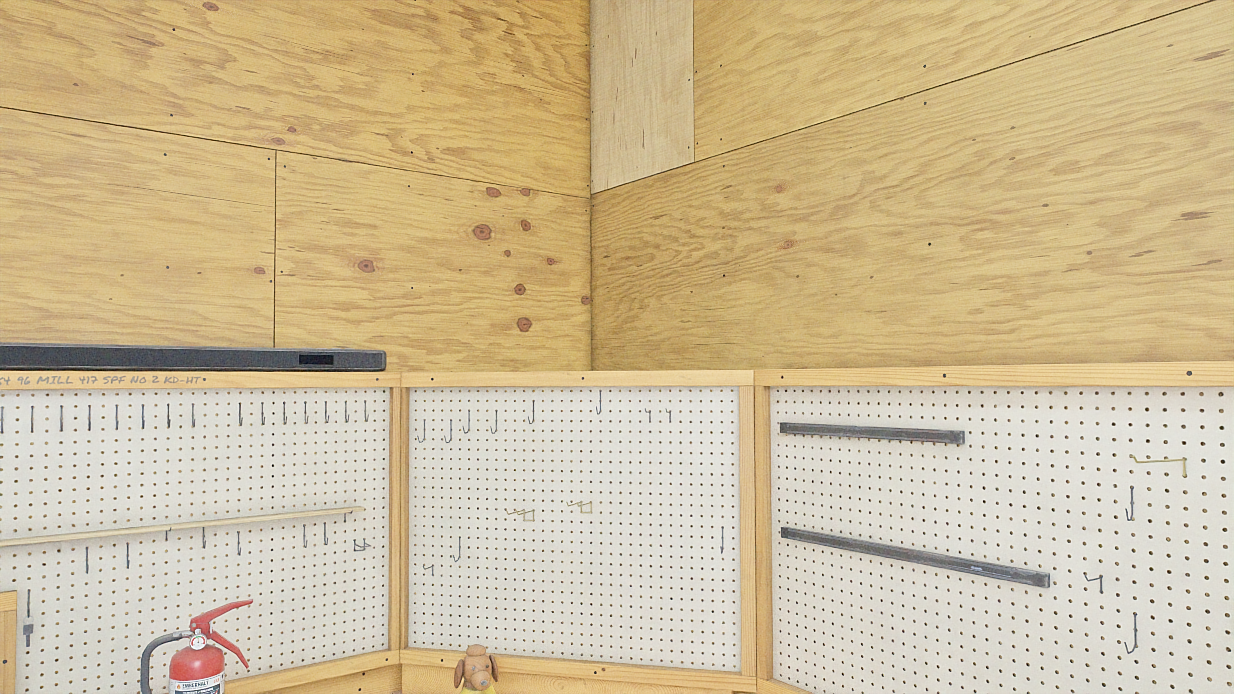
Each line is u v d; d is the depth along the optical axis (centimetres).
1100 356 147.9
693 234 233.6
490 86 252.7
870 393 177.5
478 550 218.8
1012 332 160.6
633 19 257.0
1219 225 134.0
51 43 186.6
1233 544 125.7
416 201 237.3
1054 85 155.1
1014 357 160.3
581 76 272.9
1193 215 136.9
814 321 199.0
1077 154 151.7
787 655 194.4
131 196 195.1
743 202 218.4
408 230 235.6
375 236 229.8
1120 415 138.5
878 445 175.7
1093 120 149.6
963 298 168.8
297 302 216.8
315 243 220.0
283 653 205.3
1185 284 137.6
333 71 224.3
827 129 196.9
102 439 190.1
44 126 185.4
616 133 262.9
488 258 250.5
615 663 208.7
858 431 178.2
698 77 233.0
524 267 257.9
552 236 264.3
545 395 215.9
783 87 208.0
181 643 192.1
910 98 179.3
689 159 235.4
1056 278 154.2
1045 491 148.0
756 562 199.5
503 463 218.0
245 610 200.4
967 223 168.4
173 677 178.5
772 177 210.5
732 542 203.4
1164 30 140.8
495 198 252.5
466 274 246.0
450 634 239.6
